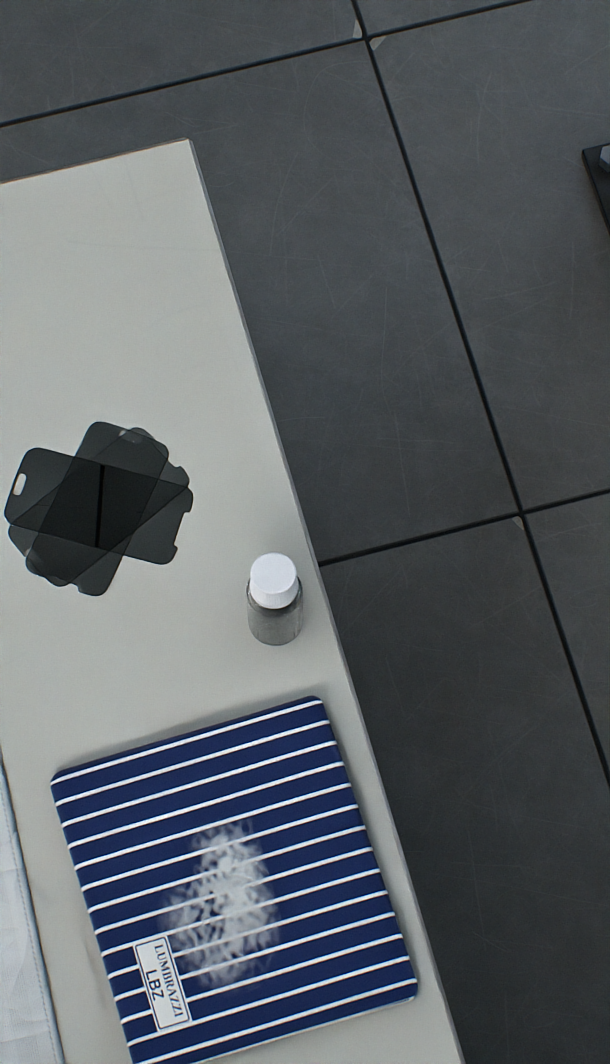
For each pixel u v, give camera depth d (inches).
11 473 86.59
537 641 122.20
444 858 118.65
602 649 122.03
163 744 82.77
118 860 81.44
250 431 87.03
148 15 134.13
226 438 86.95
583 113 131.91
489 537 124.02
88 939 81.15
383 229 129.74
